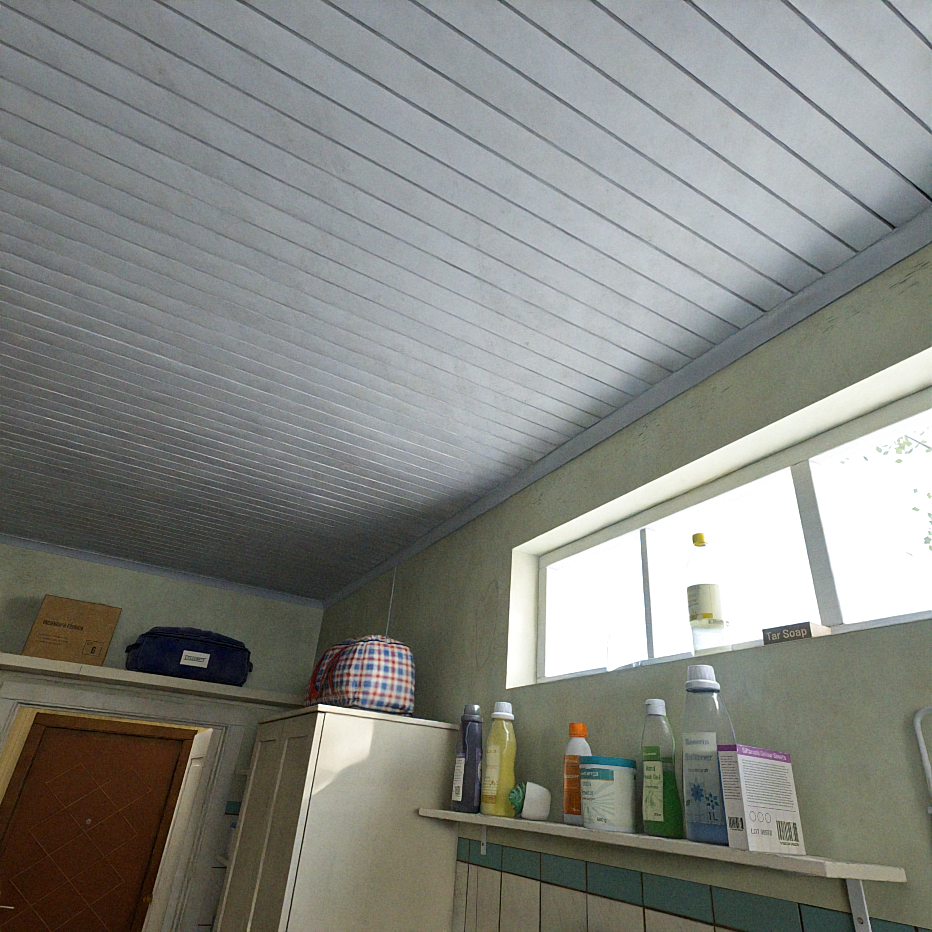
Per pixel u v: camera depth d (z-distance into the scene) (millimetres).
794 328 1222
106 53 907
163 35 878
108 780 4287
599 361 1425
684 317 1278
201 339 1475
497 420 1679
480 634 1915
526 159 996
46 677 2750
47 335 1511
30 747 4122
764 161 968
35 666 2536
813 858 798
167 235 1202
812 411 1154
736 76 863
